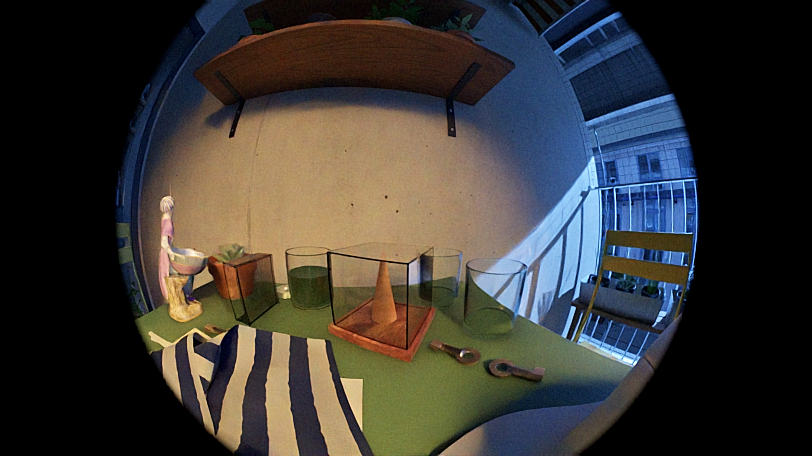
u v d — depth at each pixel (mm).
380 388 105
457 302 283
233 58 156
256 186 355
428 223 455
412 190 447
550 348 120
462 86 398
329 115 399
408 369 132
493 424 53
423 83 405
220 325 112
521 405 64
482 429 51
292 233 380
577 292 667
